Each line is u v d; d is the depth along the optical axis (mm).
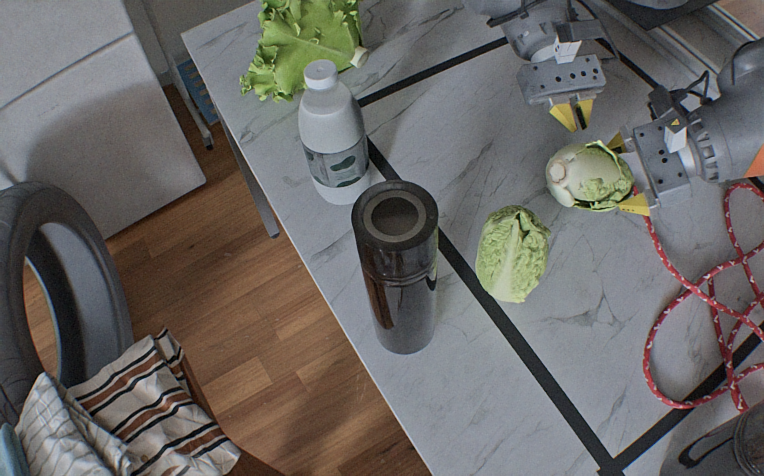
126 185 1615
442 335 685
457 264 738
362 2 1081
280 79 869
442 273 733
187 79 2007
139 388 657
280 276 1641
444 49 978
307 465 1329
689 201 759
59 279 1515
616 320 671
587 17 1013
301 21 846
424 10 1050
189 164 1708
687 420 585
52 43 1154
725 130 570
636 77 910
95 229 1425
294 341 1524
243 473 647
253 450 1358
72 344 1511
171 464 604
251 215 1772
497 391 638
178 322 1581
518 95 900
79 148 1418
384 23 1035
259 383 1462
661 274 699
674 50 903
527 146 839
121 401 647
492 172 816
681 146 612
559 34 629
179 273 1674
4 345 890
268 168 856
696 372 617
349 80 950
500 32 996
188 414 639
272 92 931
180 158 1669
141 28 1929
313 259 760
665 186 616
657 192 620
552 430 604
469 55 964
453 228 769
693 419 584
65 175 1449
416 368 664
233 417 1412
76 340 1521
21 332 930
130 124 1470
